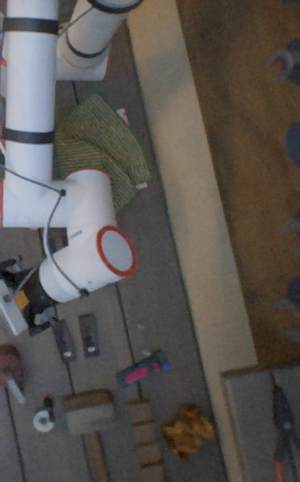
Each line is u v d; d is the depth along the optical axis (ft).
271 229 2.411
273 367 2.255
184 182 3.545
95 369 3.885
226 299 3.236
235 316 3.152
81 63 3.169
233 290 3.104
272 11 2.061
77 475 3.841
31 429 3.859
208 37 2.648
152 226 3.949
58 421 3.863
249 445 2.195
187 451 3.776
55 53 2.162
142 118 3.996
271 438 2.197
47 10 2.058
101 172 2.406
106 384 3.879
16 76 2.149
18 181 2.278
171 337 3.902
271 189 2.340
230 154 2.668
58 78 3.436
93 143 3.962
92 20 2.594
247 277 2.761
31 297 2.451
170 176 3.801
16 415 3.864
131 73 4.017
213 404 3.882
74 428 3.630
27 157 2.230
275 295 2.500
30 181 2.248
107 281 2.124
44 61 2.116
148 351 3.870
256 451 2.194
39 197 2.297
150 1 3.491
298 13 1.905
